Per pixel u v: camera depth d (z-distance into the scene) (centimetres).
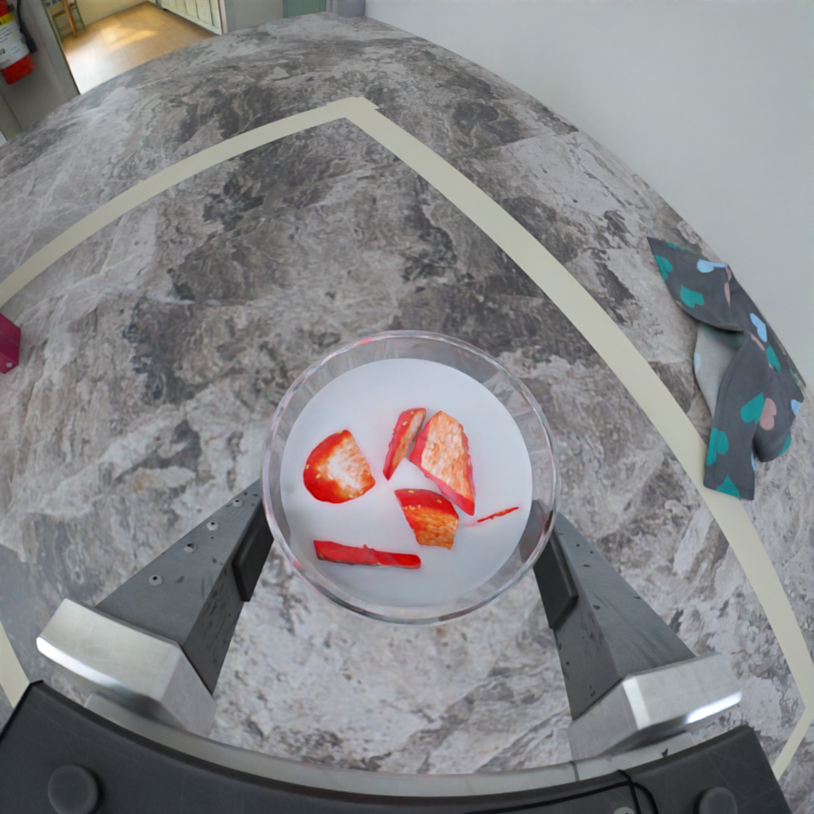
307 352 21.8
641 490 21.6
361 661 16.4
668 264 29.7
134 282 22.0
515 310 24.9
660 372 25.1
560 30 28.7
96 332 20.3
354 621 17.2
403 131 31.0
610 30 24.6
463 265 25.6
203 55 36.6
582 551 7.6
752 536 21.5
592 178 32.8
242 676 15.2
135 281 22.0
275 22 43.2
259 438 19.8
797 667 17.4
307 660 16.1
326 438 9.3
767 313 30.3
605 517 20.7
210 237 24.0
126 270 22.2
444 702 16.1
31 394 18.0
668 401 24.3
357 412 9.7
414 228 26.3
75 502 16.6
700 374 24.9
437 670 16.7
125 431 18.6
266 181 26.5
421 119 32.3
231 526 7.0
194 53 37.0
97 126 28.8
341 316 22.9
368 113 31.7
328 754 14.1
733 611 19.2
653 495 21.6
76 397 18.7
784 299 27.6
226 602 6.1
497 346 23.7
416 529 8.6
